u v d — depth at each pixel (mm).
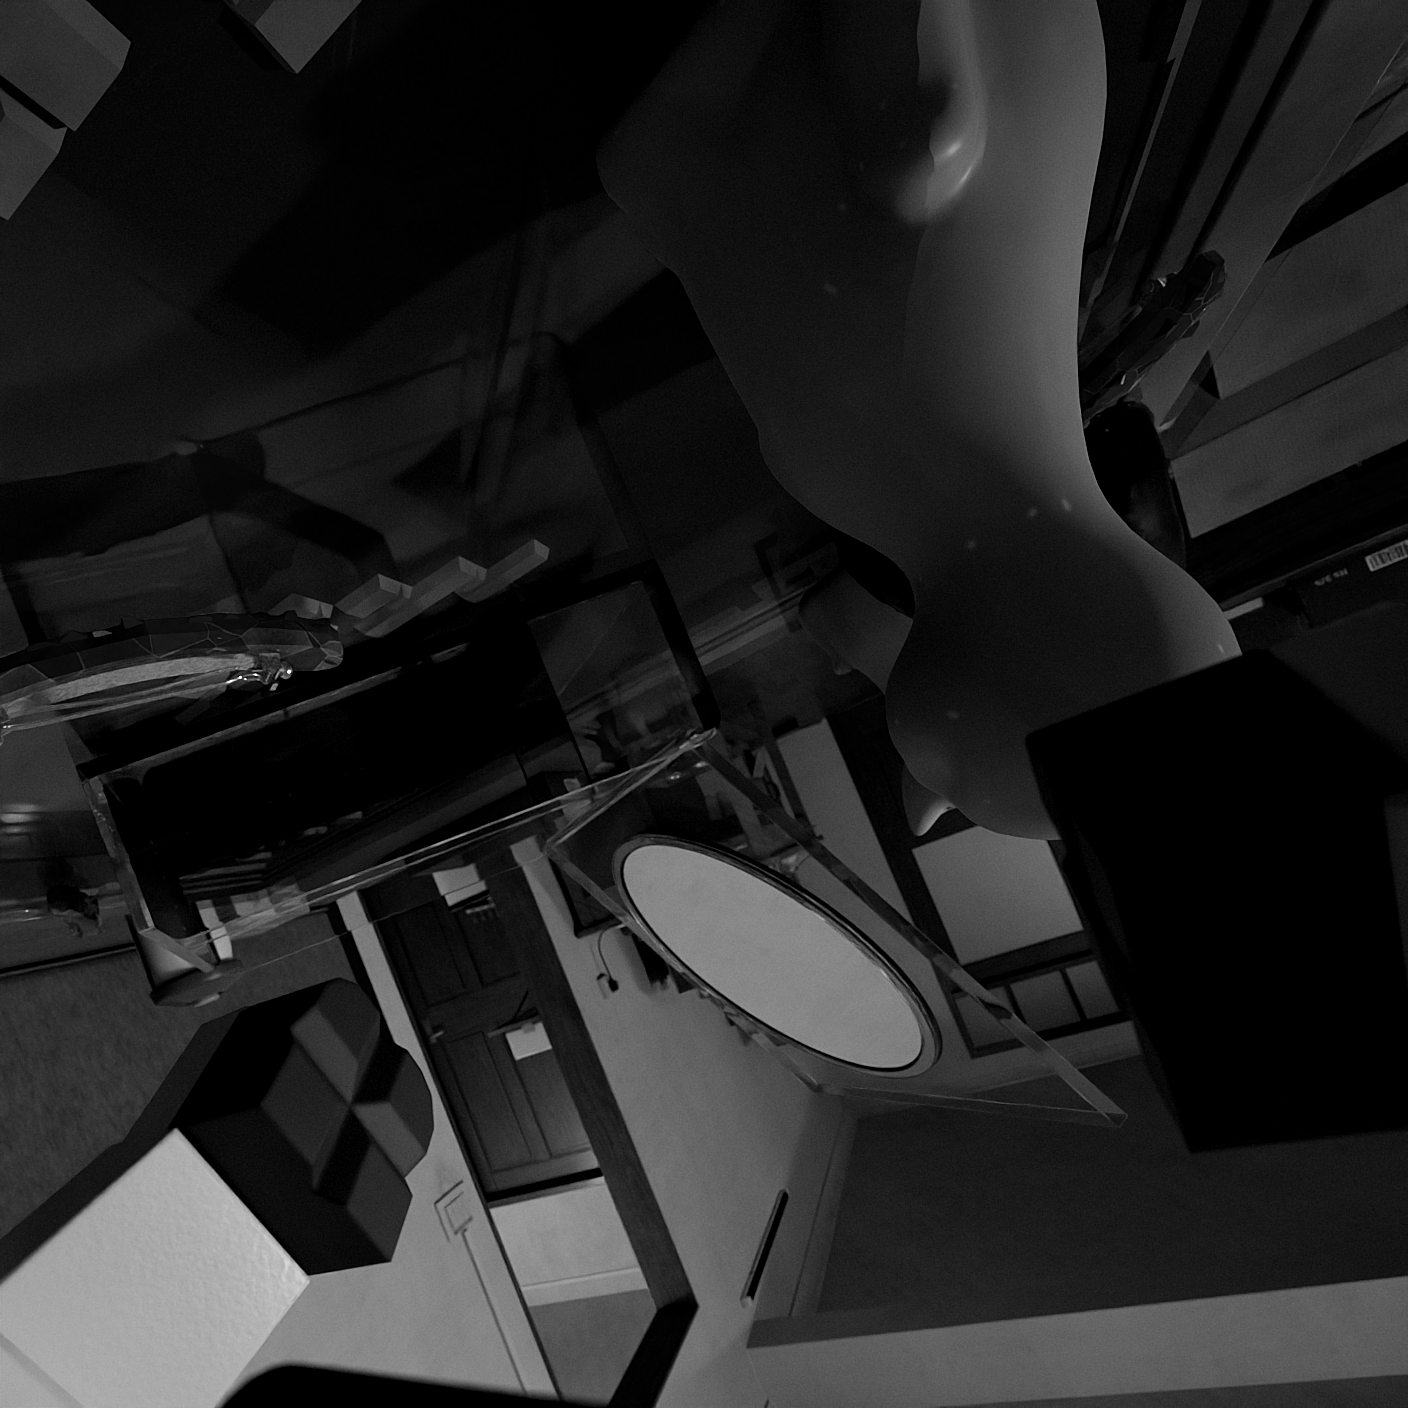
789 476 116
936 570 108
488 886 3531
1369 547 2227
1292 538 2122
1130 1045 5912
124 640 189
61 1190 71
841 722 6571
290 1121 67
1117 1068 5766
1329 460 2023
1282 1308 2768
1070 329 101
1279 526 2129
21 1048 1375
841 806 6557
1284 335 1700
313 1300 1839
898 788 6458
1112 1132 4912
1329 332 1683
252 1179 71
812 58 99
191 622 196
